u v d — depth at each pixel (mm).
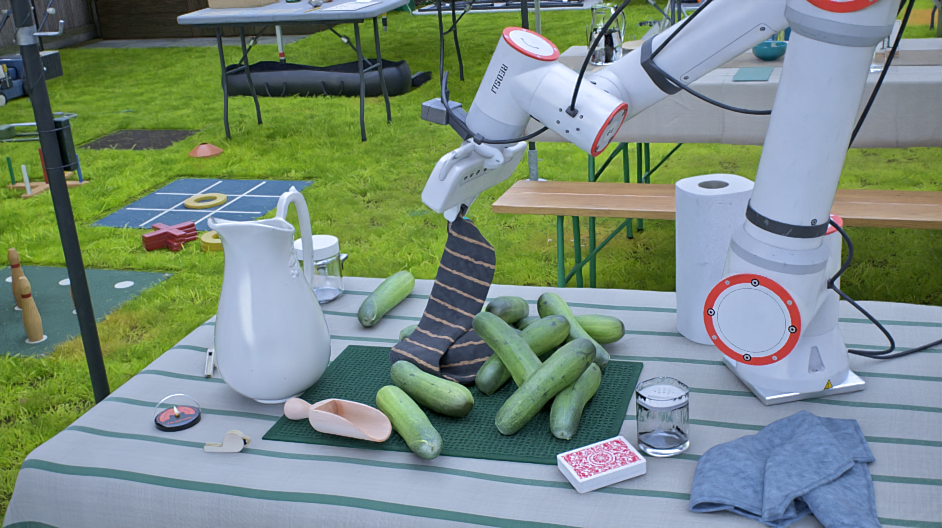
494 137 1481
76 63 9731
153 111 7411
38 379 3573
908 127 3233
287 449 1450
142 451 1467
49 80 8906
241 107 7338
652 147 5607
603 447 1349
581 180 5166
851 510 1189
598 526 1228
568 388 1450
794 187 1254
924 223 2994
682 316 1679
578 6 10552
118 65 9435
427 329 1631
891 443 1351
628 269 4060
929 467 1295
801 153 1237
